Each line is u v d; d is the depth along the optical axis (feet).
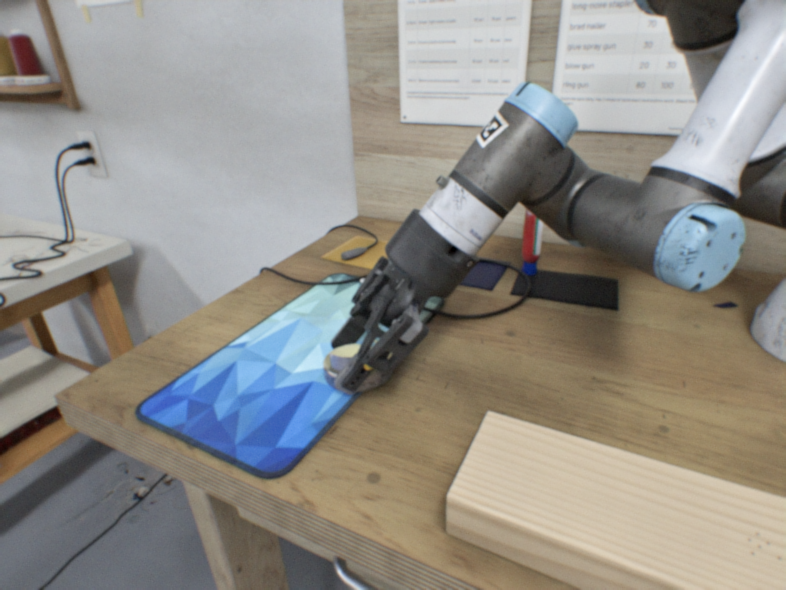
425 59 2.448
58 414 4.312
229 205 3.618
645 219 1.162
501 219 1.358
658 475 1.053
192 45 3.154
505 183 1.287
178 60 3.258
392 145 2.744
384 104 2.662
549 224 1.491
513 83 2.310
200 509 1.890
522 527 0.961
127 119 3.723
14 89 3.691
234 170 3.448
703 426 1.350
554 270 2.266
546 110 1.231
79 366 5.089
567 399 1.466
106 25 3.416
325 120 2.943
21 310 3.696
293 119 3.044
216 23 3.001
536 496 1.014
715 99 1.113
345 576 1.327
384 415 1.428
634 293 2.044
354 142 2.846
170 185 3.820
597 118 2.213
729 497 0.998
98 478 5.009
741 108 1.080
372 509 1.143
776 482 1.177
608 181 1.314
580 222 1.340
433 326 1.859
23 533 4.464
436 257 1.330
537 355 1.671
